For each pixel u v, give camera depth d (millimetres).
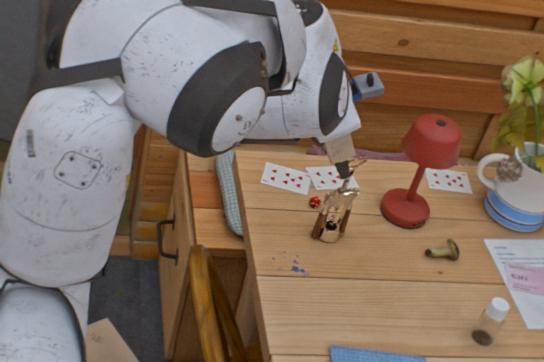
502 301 1433
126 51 770
